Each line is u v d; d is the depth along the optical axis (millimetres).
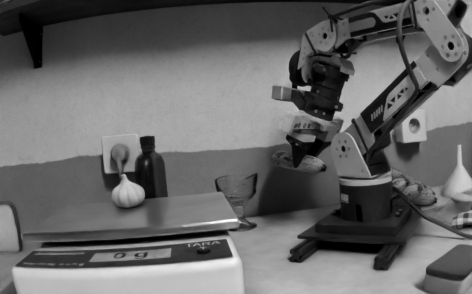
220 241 440
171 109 864
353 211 582
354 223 570
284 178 901
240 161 887
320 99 640
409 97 486
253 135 889
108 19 839
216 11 870
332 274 475
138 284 362
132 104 852
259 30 883
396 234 518
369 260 503
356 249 560
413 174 947
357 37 595
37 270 353
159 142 862
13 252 572
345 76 634
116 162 775
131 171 810
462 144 968
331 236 567
